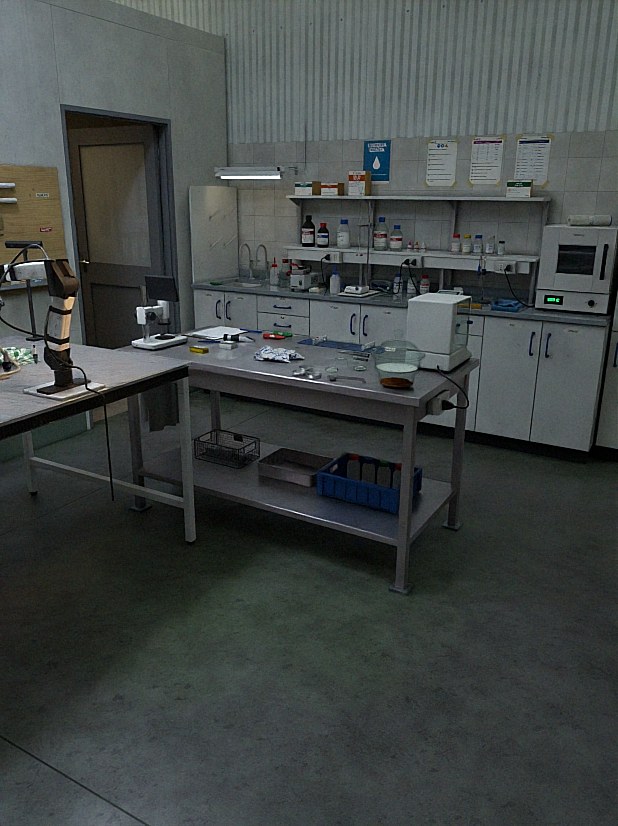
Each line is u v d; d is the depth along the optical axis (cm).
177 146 497.8
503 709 216.3
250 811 179.8
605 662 238.6
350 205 507.0
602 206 422.3
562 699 220.8
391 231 496.0
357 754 198.4
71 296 238.4
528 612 266.9
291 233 538.4
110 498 363.2
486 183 453.6
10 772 191.2
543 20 413.1
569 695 222.6
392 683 227.4
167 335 340.7
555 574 293.9
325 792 185.7
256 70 518.2
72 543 316.3
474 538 324.1
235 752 198.8
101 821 176.6
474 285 475.4
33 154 395.9
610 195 418.5
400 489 267.9
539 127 428.8
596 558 307.2
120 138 506.9
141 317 320.2
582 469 407.3
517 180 427.9
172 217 505.5
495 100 438.4
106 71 431.7
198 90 507.7
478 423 437.1
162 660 237.6
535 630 255.8
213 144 532.1
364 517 293.7
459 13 435.8
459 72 445.0
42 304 417.8
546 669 234.8
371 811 180.1
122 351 309.9
